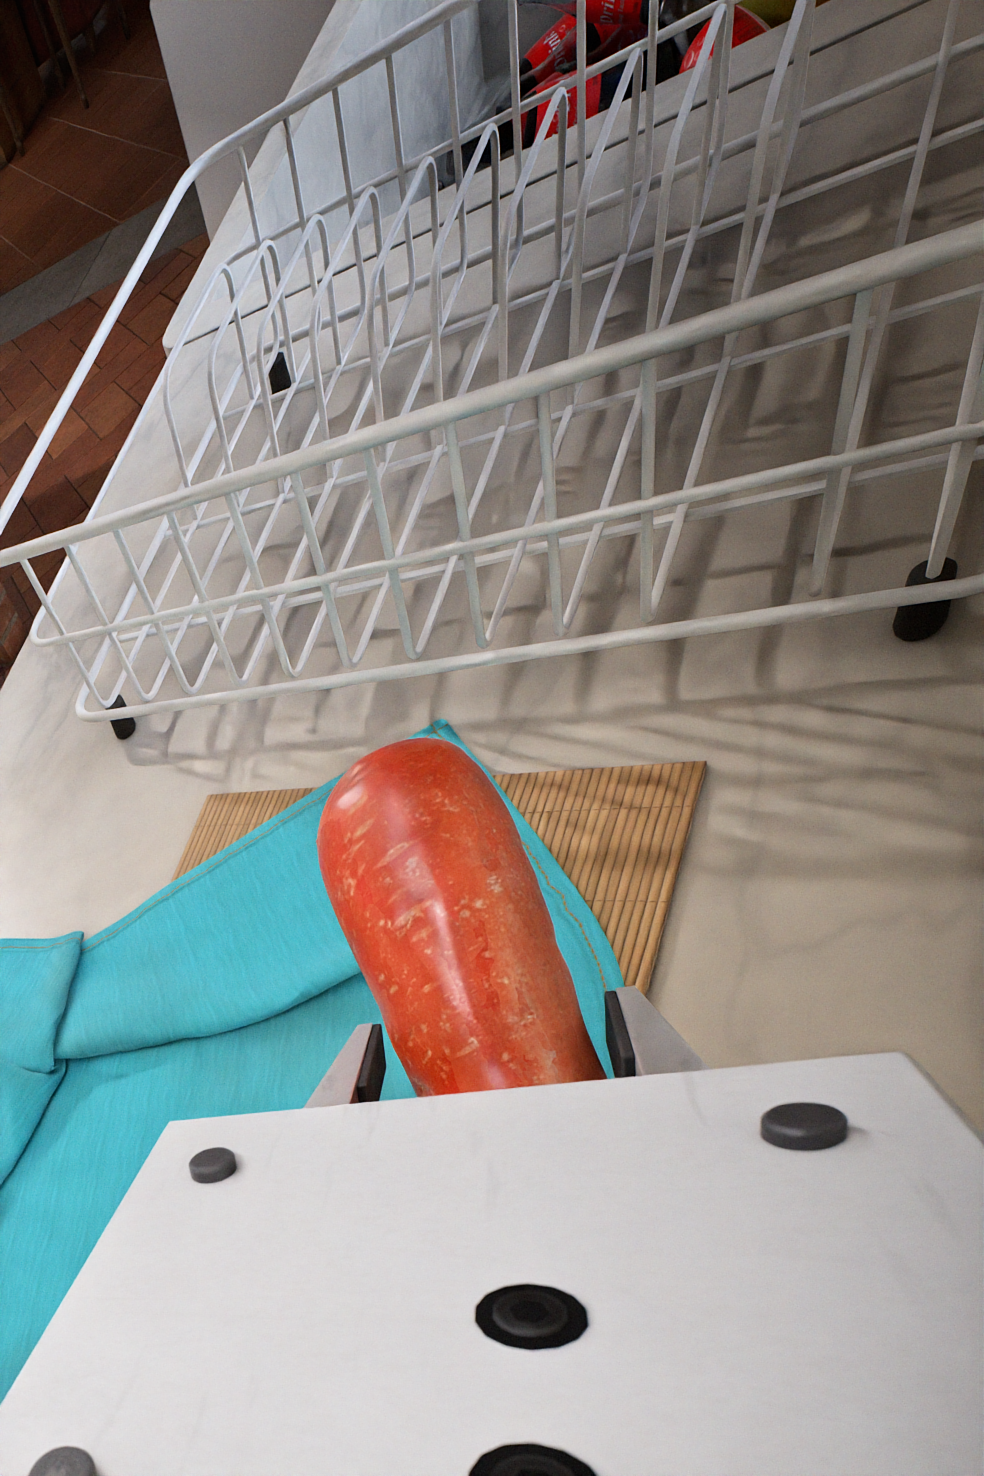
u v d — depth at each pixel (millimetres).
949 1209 68
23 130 4954
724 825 319
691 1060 146
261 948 405
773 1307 65
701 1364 63
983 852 273
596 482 421
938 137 373
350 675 420
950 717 294
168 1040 404
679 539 382
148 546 618
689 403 411
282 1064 372
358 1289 82
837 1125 78
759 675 336
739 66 494
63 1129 424
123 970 449
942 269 368
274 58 2106
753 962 294
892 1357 59
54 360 3293
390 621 456
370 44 852
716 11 364
